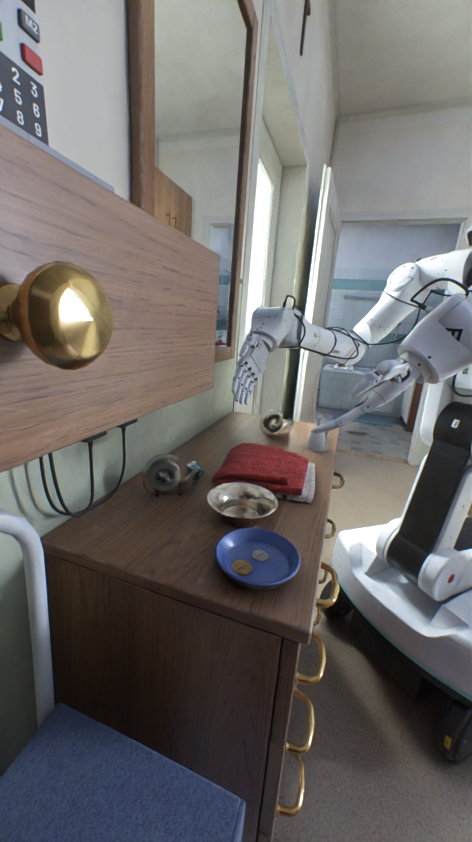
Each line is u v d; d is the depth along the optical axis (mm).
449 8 1694
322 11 1597
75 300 100
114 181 497
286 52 1167
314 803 811
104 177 478
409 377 482
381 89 2248
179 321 226
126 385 181
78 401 150
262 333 821
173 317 217
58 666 509
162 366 214
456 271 880
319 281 2188
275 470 664
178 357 232
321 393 4828
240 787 435
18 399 121
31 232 117
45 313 94
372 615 1029
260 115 1020
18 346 118
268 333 812
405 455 3169
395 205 2557
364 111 2467
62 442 144
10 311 108
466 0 1647
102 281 152
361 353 1100
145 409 203
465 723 857
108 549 450
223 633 388
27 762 353
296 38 1266
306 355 2087
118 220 156
